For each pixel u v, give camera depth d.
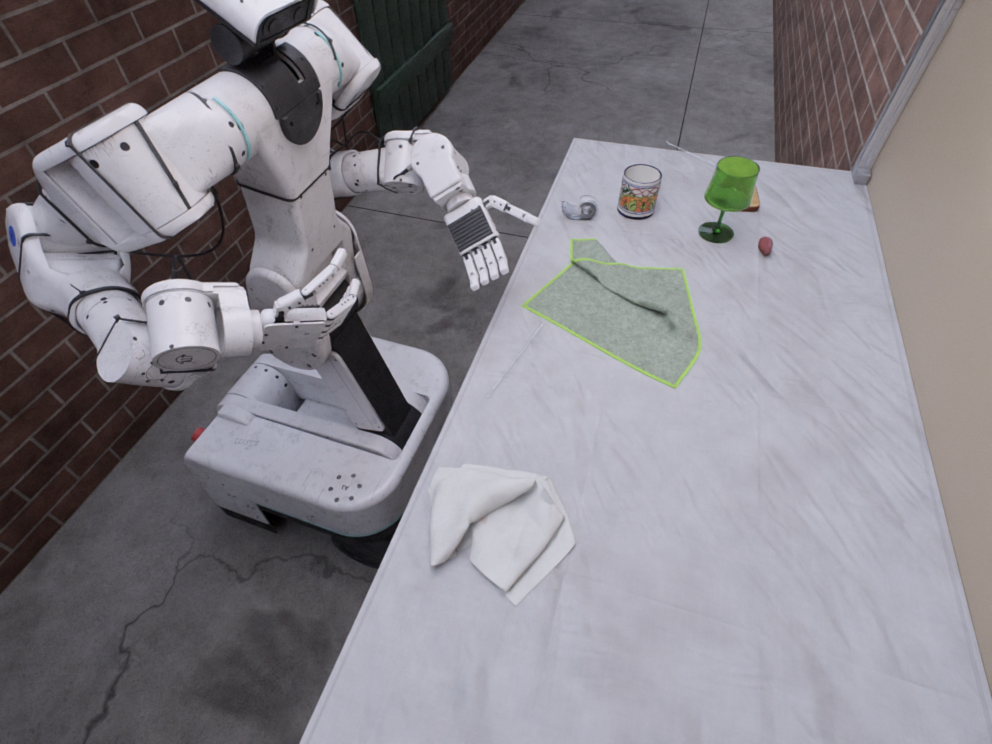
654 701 0.628
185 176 0.684
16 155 1.304
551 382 0.941
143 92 1.571
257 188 0.867
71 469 1.613
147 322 0.687
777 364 0.955
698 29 4.189
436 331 2.123
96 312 0.740
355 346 1.193
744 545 0.745
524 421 0.888
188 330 0.672
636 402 0.908
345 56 0.879
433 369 1.497
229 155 0.708
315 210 0.930
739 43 3.980
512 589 0.712
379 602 0.707
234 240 2.034
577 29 4.268
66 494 1.616
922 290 0.958
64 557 1.565
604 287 1.098
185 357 0.689
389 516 1.324
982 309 0.788
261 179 0.836
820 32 2.562
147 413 1.827
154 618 1.448
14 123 1.287
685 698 0.629
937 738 0.602
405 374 1.488
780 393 0.913
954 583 0.707
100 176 0.632
